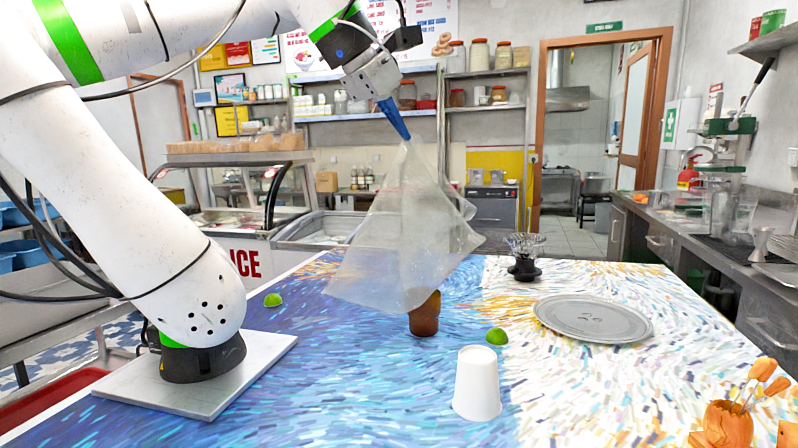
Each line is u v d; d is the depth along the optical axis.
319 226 3.033
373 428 0.584
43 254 2.746
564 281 1.146
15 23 0.408
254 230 2.586
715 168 1.849
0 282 1.184
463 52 3.661
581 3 3.492
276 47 4.504
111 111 3.974
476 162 4.088
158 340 0.750
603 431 0.562
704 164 1.881
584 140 6.289
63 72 0.551
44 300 0.544
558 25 3.586
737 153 1.855
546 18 3.603
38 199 2.977
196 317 0.512
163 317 0.503
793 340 0.895
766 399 0.616
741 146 1.838
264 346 0.807
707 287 2.393
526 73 3.718
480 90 3.776
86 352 2.487
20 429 0.612
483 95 3.794
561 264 1.299
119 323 2.890
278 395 0.668
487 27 3.774
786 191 1.909
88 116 0.451
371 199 4.437
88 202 0.442
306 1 0.593
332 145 4.569
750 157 2.224
